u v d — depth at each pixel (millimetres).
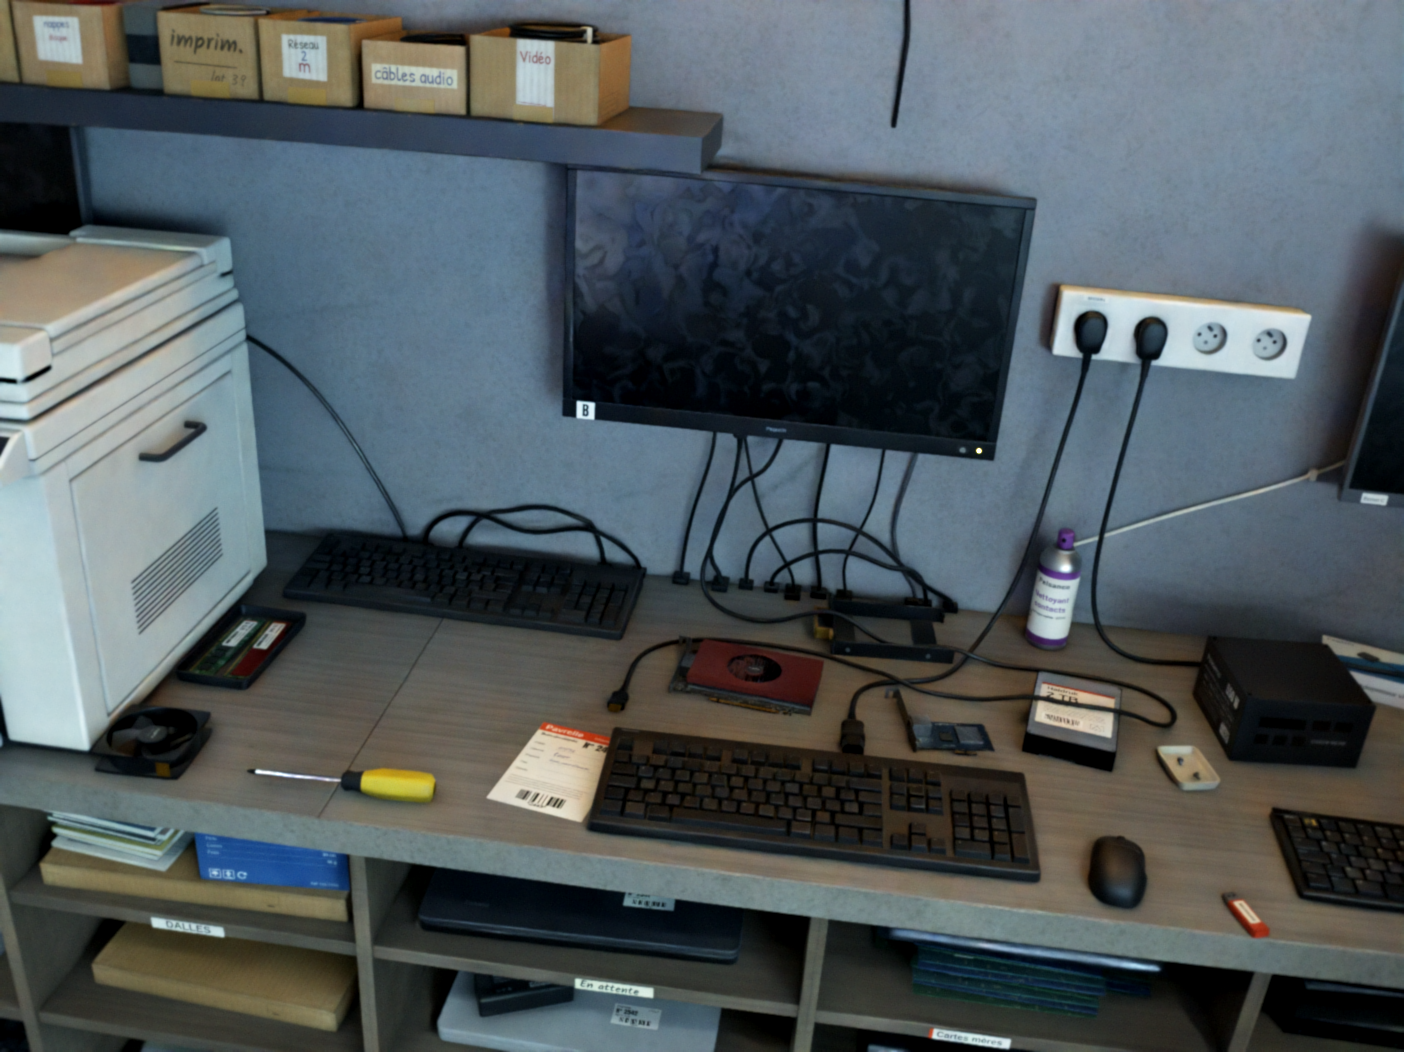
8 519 1203
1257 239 1504
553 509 1750
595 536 1761
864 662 1606
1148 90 1450
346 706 1444
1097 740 1433
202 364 1466
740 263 1491
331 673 1504
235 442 1572
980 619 1727
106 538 1303
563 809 1302
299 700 1448
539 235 1605
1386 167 1453
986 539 1705
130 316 1312
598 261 1510
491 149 1368
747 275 1496
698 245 1488
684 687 1519
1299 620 1700
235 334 1540
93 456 1263
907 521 1708
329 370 1716
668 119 1441
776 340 1524
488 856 1258
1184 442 1617
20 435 1149
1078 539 1690
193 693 1446
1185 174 1483
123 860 1433
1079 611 1733
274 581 1696
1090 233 1524
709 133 1391
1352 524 1636
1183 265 1527
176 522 1445
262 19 1354
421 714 1440
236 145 1602
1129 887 1215
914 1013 1356
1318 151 1455
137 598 1376
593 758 1384
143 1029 1496
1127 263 1534
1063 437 1573
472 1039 1499
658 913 1432
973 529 1701
